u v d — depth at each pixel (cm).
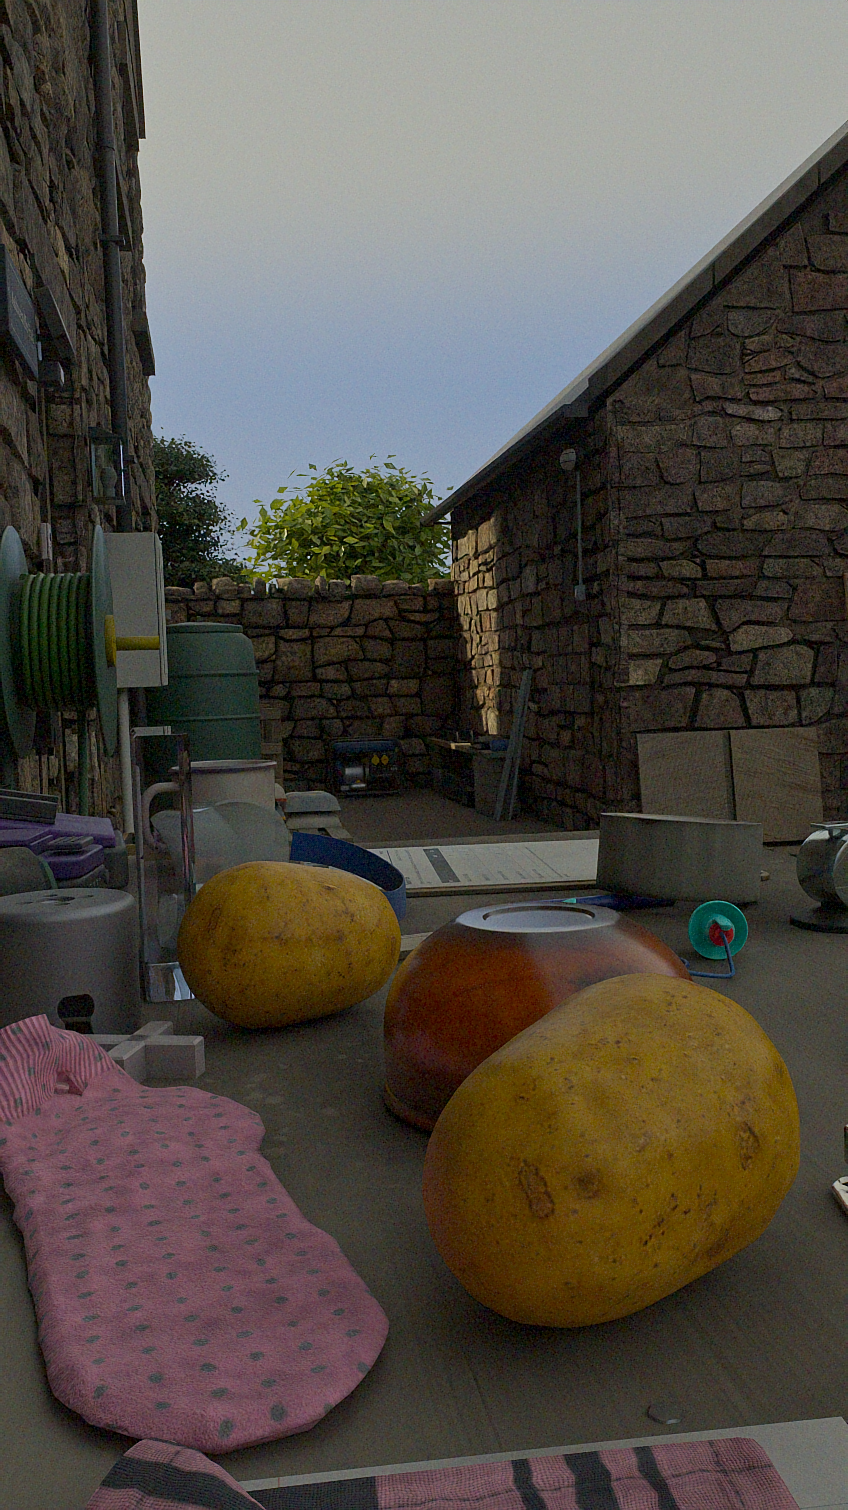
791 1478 23.4
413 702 1091.6
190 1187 35.9
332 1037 53.3
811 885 72.8
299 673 1072.9
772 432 668.0
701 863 76.8
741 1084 29.0
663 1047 28.9
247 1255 31.7
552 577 775.8
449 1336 28.9
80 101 482.1
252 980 51.3
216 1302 29.4
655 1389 26.5
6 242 277.3
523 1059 28.6
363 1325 28.0
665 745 661.2
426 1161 28.8
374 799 1005.1
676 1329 28.9
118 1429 25.0
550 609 780.4
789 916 75.9
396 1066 42.8
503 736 934.3
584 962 41.0
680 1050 28.9
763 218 655.1
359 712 1083.4
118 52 783.0
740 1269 31.6
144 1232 33.1
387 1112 43.9
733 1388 26.4
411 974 43.3
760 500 669.1
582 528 716.5
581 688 719.9
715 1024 29.8
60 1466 24.6
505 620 902.6
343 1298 29.3
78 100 480.3
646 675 664.6
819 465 674.7
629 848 78.4
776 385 668.4
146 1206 34.6
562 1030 29.5
